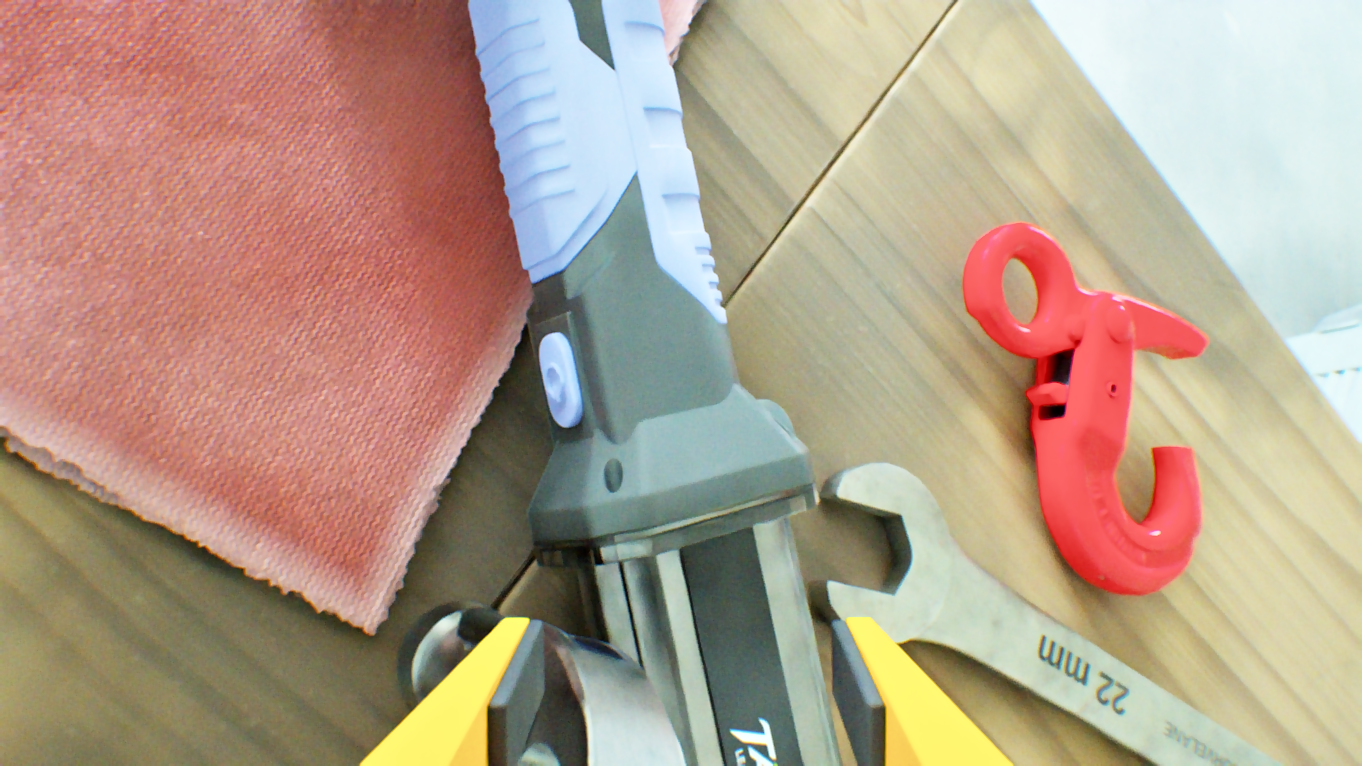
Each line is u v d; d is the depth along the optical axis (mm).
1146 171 428
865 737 125
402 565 254
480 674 131
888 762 122
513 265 281
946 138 375
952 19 387
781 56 344
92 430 227
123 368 232
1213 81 2102
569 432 257
